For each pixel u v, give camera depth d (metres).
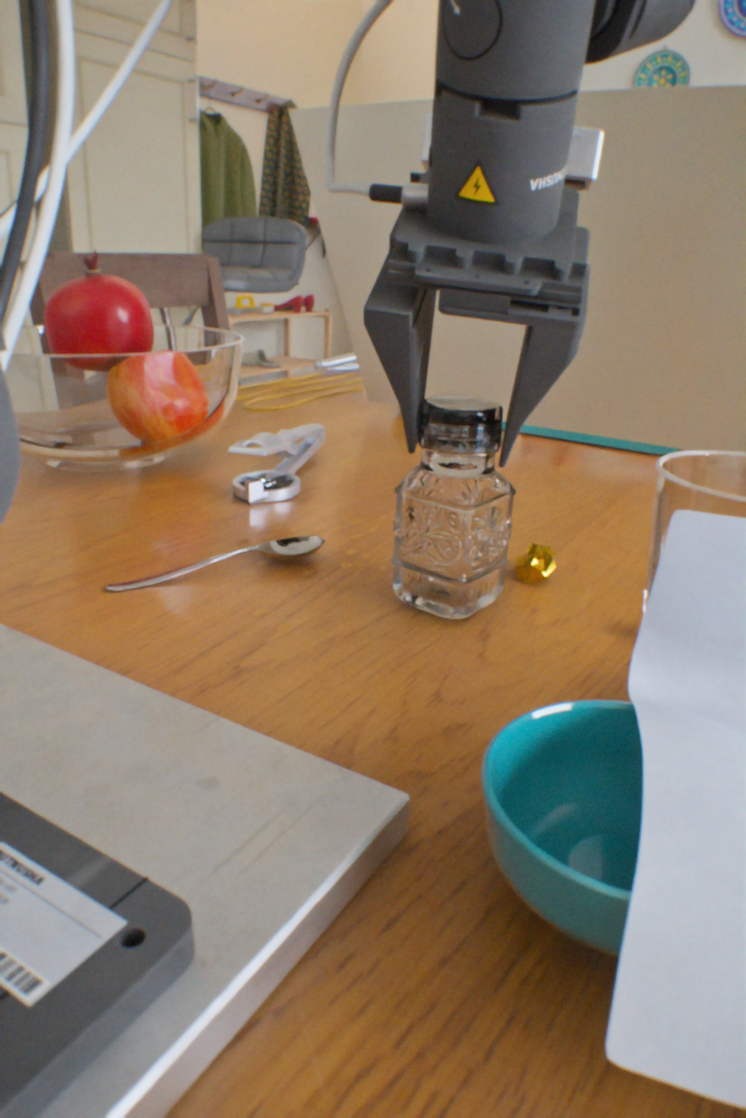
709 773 0.207
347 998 0.189
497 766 0.225
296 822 0.225
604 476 0.659
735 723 0.251
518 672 0.344
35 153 0.213
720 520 0.237
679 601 0.254
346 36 4.102
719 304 0.576
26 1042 0.147
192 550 0.466
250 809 0.229
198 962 0.178
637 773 0.247
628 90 0.501
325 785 0.241
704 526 0.239
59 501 0.544
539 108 0.279
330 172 0.338
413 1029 0.182
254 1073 0.170
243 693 0.320
